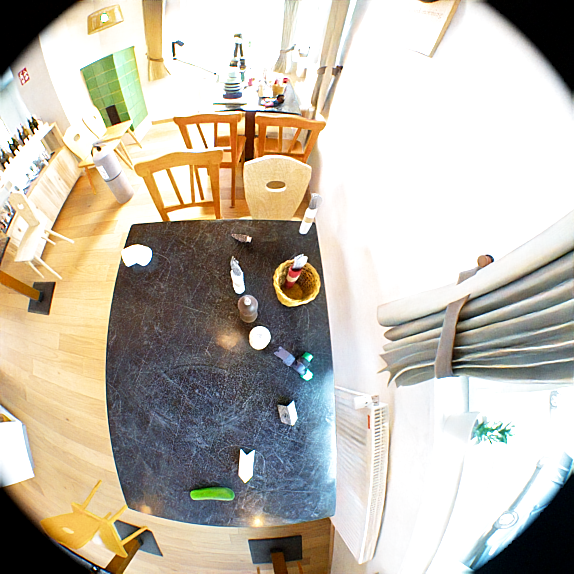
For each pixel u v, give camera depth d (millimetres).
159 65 1277
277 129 2304
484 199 308
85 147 1165
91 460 740
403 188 618
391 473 523
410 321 579
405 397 582
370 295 886
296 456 505
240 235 733
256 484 450
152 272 657
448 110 323
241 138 1441
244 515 388
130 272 643
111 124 1551
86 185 1628
